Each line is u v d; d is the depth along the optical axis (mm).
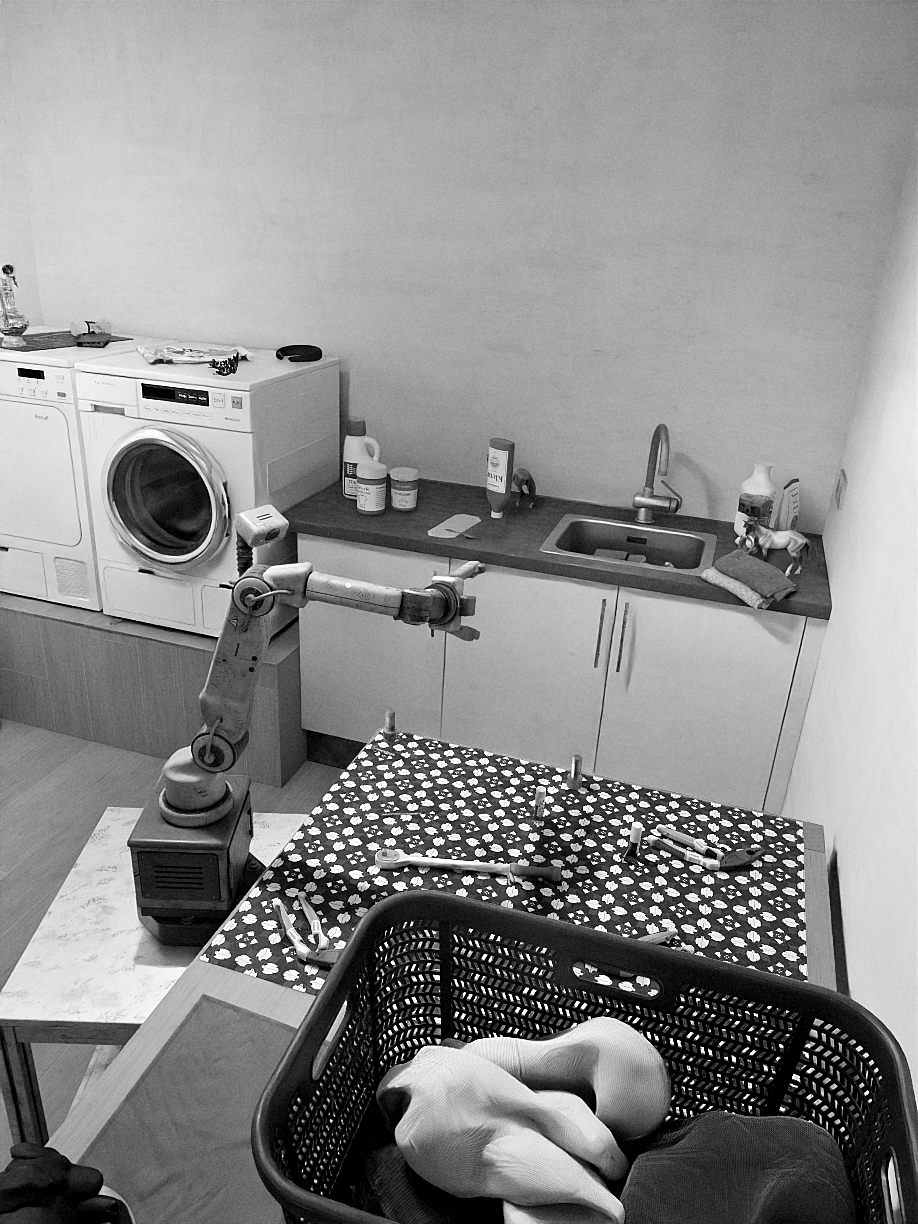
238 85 2901
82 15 2975
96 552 2990
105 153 3130
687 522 2914
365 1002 1041
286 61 2827
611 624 2551
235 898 1604
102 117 3085
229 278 3159
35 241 3347
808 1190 860
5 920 2387
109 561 2927
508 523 2808
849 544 2225
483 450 3102
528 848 1586
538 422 3005
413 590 1344
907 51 2334
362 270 3000
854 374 2653
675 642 2511
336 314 3085
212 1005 1241
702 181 2590
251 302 3167
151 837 1485
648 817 1687
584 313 2829
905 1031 1056
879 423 2096
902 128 2397
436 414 3107
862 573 1952
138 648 2954
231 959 1319
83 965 1505
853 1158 938
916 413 1670
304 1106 899
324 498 2947
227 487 2678
